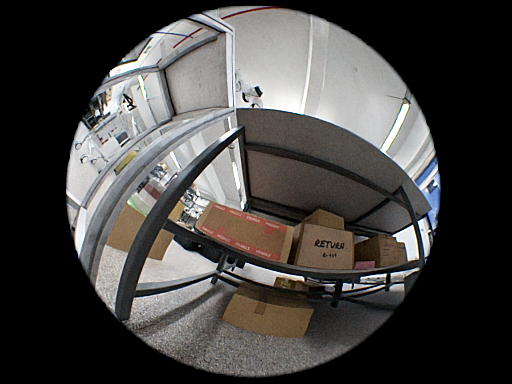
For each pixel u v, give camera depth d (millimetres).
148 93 1500
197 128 213
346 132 292
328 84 896
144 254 121
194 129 207
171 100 305
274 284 1098
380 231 602
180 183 225
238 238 428
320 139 388
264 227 461
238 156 3427
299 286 826
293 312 226
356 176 394
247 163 706
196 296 328
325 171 512
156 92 1560
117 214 69
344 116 1237
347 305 289
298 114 342
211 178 4542
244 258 435
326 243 426
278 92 1465
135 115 2500
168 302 163
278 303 289
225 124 1878
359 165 364
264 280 1312
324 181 570
